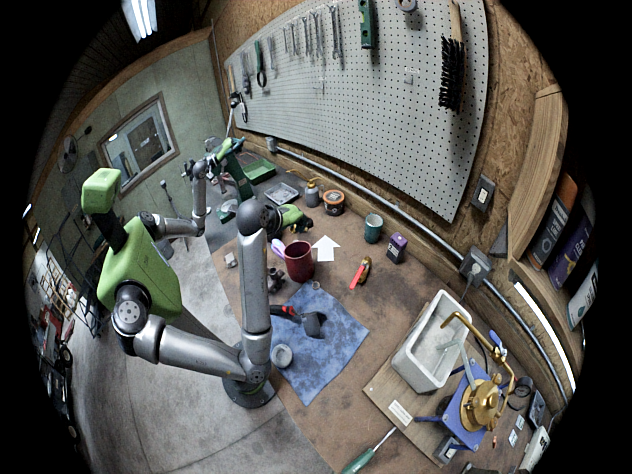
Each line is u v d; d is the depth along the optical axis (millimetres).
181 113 1650
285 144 1207
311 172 1093
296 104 847
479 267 434
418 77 339
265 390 1186
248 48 828
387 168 636
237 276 767
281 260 798
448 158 410
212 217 1075
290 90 815
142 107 1176
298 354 551
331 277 721
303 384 491
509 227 243
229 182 1354
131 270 308
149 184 1805
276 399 1178
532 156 134
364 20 293
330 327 598
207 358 339
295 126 963
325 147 864
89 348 1170
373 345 542
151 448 694
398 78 391
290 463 857
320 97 697
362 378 484
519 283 211
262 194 1155
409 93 397
